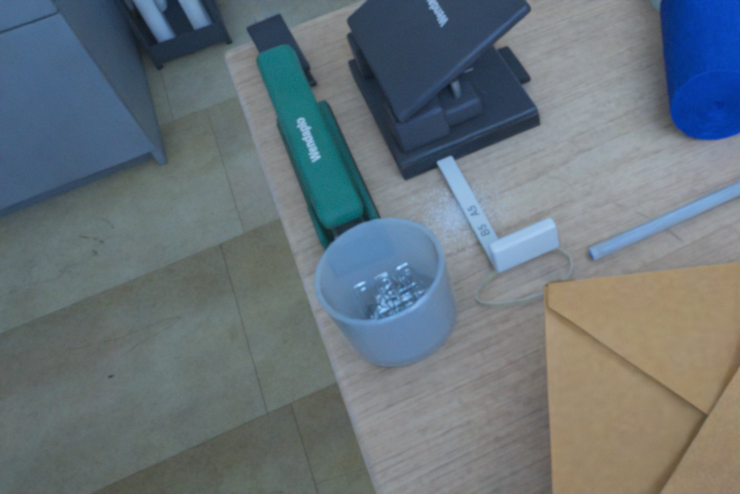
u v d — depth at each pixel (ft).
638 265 1.473
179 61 6.060
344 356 1.429
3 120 4.692
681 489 0.968
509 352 1.396
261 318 4.577
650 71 1.773
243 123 5.569
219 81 5.868
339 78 1.877
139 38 5.797
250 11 6.335
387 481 1.282
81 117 4.879
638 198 1.566
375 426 1.341
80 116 4.872
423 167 1.654
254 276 4.763
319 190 1.454
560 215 1.563
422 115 1.583
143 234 5.060
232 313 4.621
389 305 1.412
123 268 4.913
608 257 1.491
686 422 1.032
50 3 4.356
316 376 4.312
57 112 4.795
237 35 6.170
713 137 1.625
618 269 1.473
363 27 1.705
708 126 1.600
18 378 4.520
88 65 4.677
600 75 1.784
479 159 1.674
